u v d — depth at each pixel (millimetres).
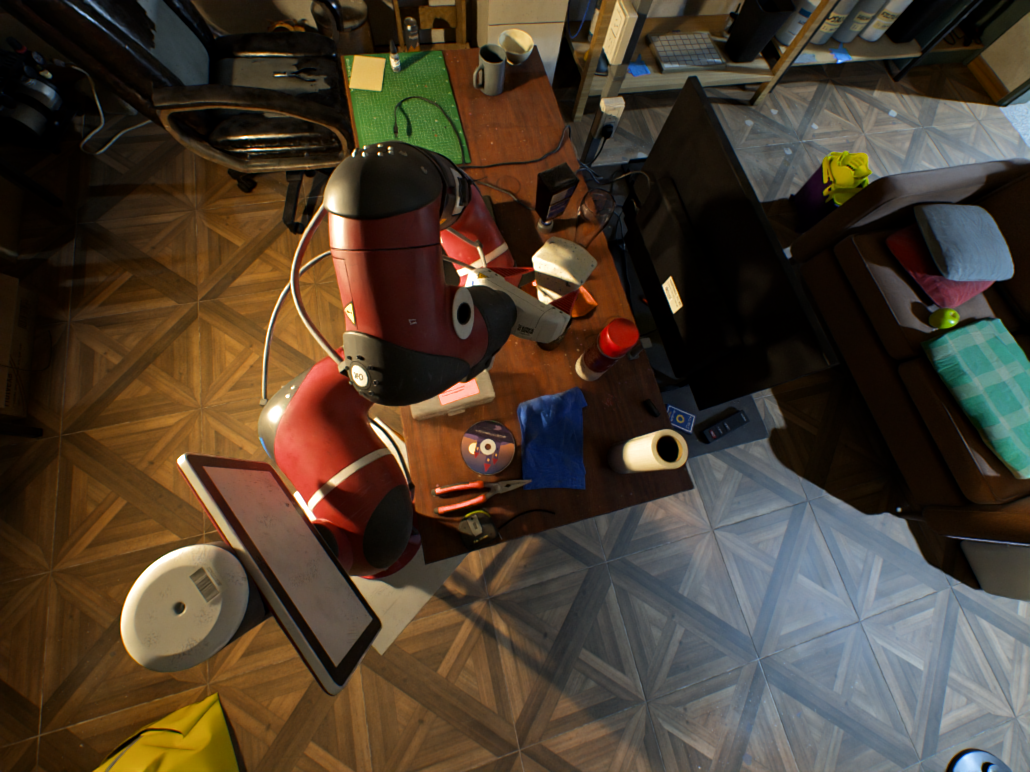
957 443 1351
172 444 1443
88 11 973
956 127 2488
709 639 1444
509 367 895
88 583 1290
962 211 1417
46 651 1226
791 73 2470
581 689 1353
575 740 1307
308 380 563
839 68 2537
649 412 899
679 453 659
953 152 2412
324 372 570
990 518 1314
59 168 1724
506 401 870
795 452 1703
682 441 657
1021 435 1329
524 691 1333
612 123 1323
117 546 1330
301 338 1615
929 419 1417
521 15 1738
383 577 822
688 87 880
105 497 1369
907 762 1395
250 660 1276
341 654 345
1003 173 1497
